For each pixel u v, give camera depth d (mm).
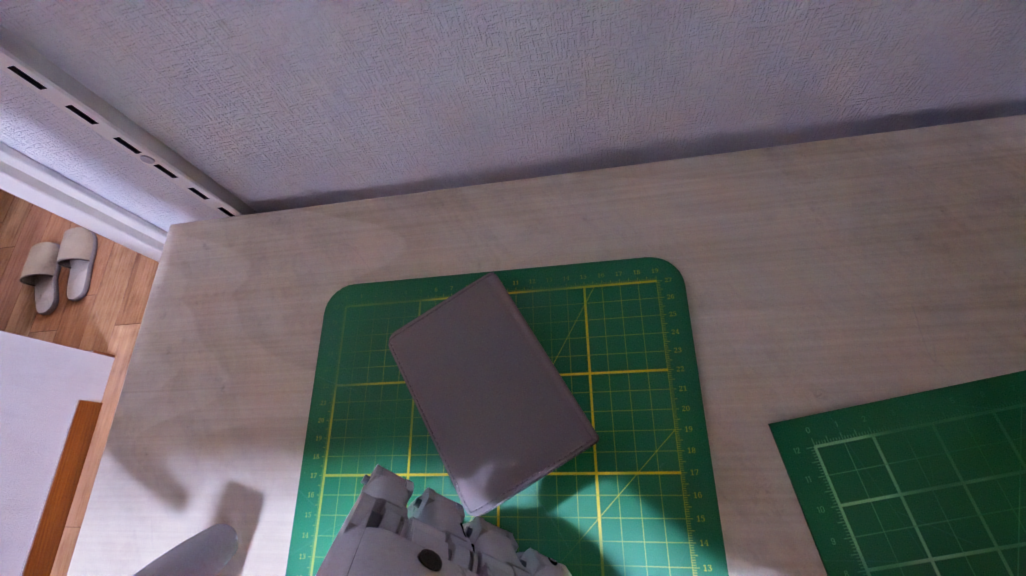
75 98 246
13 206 1657
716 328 250
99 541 280
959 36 226
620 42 228
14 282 1518
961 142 258
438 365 260
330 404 278
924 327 230
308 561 249
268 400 291
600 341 258
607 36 225
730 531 217
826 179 267
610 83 252
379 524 115
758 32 224
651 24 219
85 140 292
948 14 215
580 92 258
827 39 227
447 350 262
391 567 93
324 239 326
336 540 105
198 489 279
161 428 299
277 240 335
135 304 1378
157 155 290
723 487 224
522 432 238
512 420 241
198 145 297
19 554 1081
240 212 353
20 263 1544
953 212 246
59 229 1564
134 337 1334
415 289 294
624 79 249
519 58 237
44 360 1159
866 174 263
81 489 1195
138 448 298
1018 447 204
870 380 227
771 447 225
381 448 262
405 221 317
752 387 236
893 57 237
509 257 291
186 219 381
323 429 273
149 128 282
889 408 219
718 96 261
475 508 230
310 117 274
